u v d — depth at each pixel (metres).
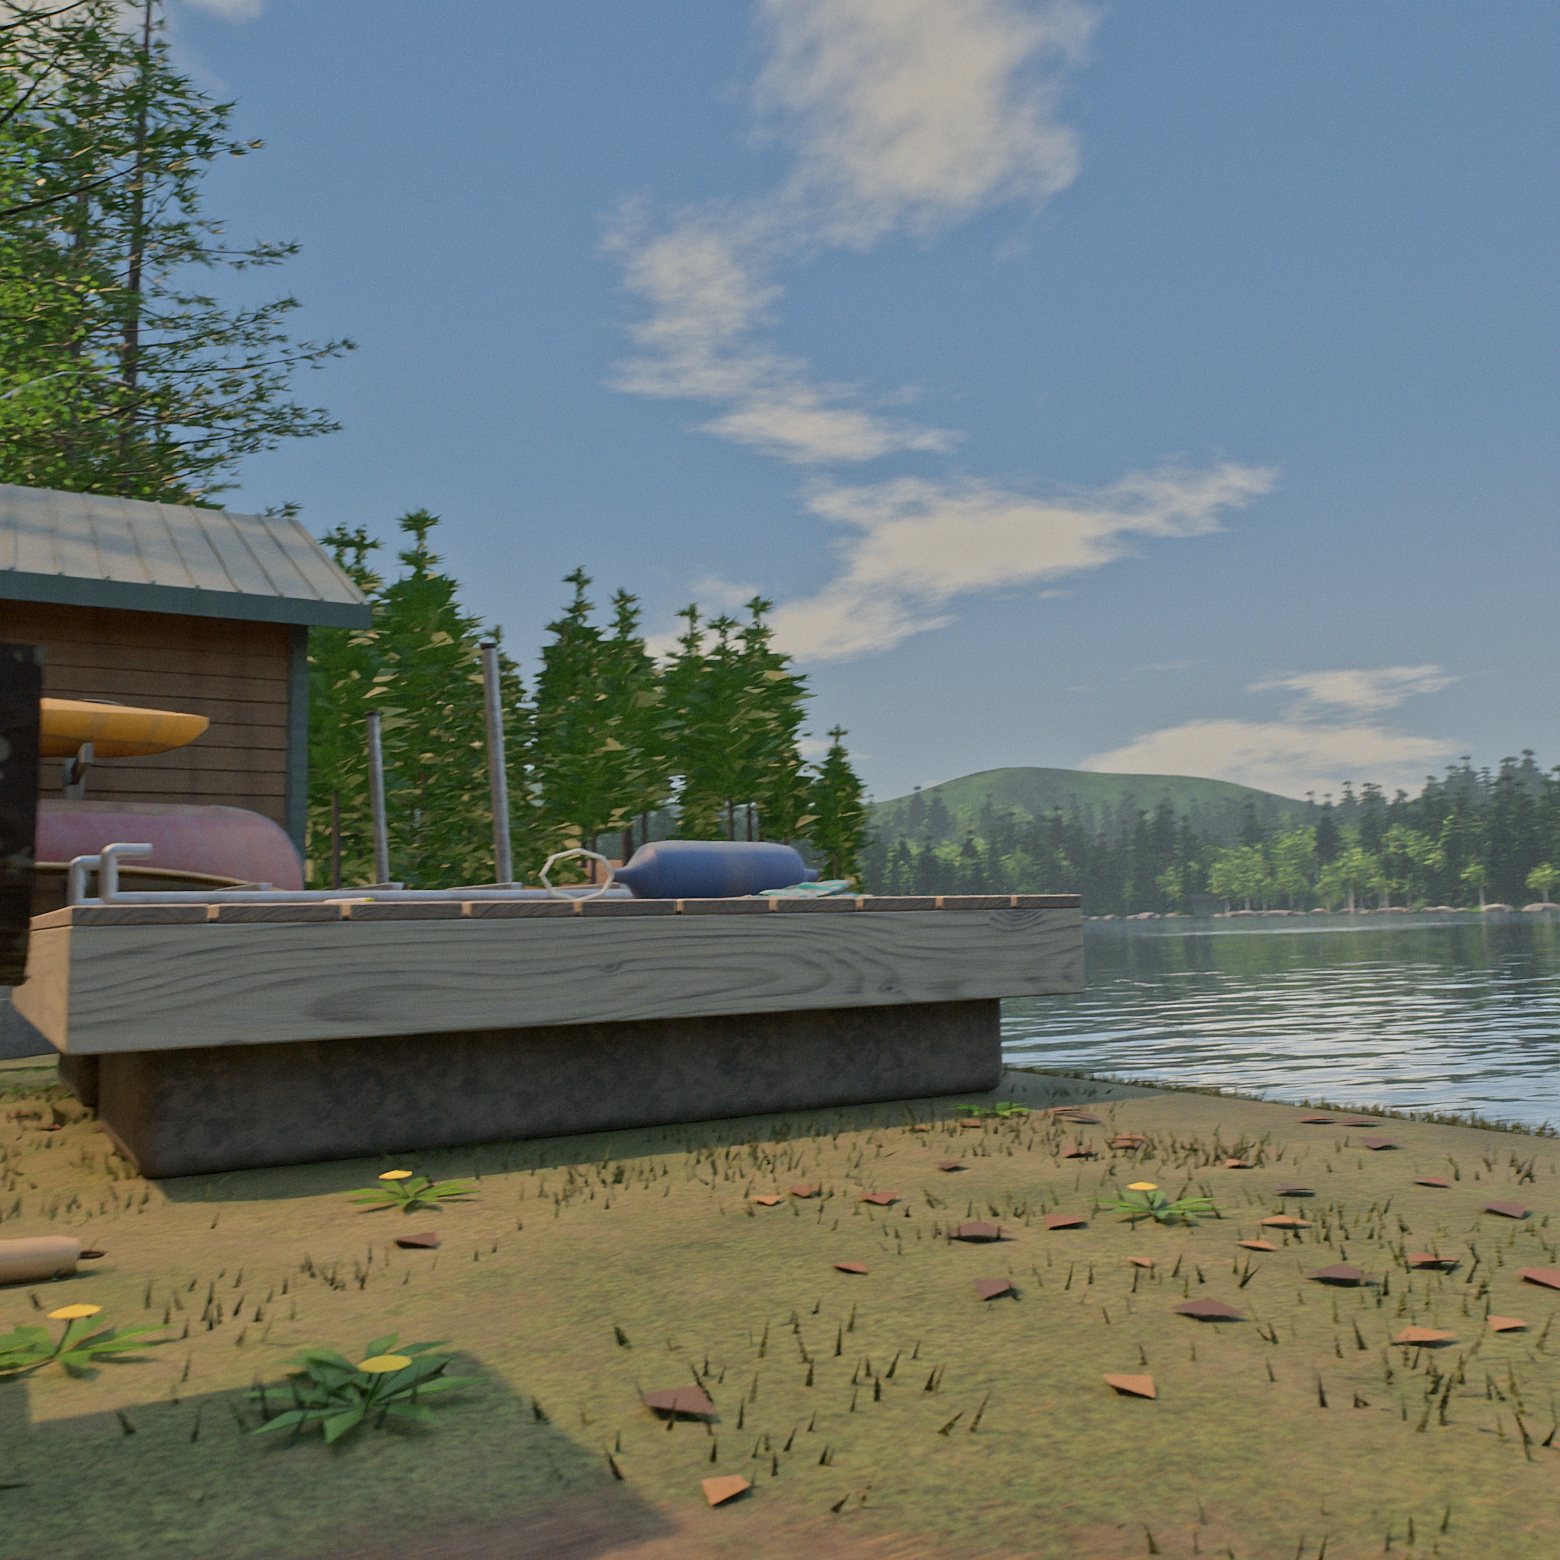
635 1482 0.699
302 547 9.445
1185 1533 0.627
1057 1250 1.167
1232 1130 1.791
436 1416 0.801
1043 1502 0.664
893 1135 1.814
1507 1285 1.027
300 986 1.608
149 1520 0.667
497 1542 0.634
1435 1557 0.599
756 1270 1.122
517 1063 1.828
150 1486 0.708
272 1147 1.659
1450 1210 1.287
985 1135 1.713
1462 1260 1.103
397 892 2.654
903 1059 2.154
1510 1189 1.377
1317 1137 1.720
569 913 1.791
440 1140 1.768
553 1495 0.685
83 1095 2.308
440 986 1.694
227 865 7.102
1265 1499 0.662
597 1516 0.660
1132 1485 0.682
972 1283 1.067
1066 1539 0.624
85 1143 1.905
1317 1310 0.974
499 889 2.859
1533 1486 0.670
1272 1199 1.260
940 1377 0.822
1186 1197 1.373
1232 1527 0.633
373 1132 1.722
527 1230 1.291
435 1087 1.768
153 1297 1.080
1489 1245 1.150
